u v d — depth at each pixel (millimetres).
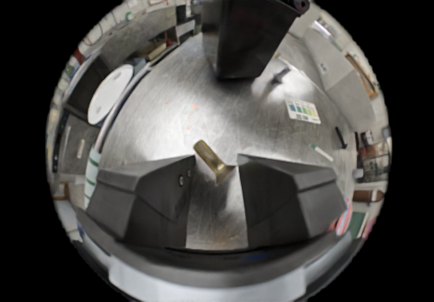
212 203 116
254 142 134
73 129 311
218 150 128
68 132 239
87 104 597
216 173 104
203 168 123
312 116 155
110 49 309
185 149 125
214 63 124
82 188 699
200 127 131
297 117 148
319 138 149
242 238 109
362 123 123
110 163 110
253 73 139
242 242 108
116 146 116
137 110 129
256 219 51
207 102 139
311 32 192
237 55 101
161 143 124
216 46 91
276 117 144
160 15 429
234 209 117
